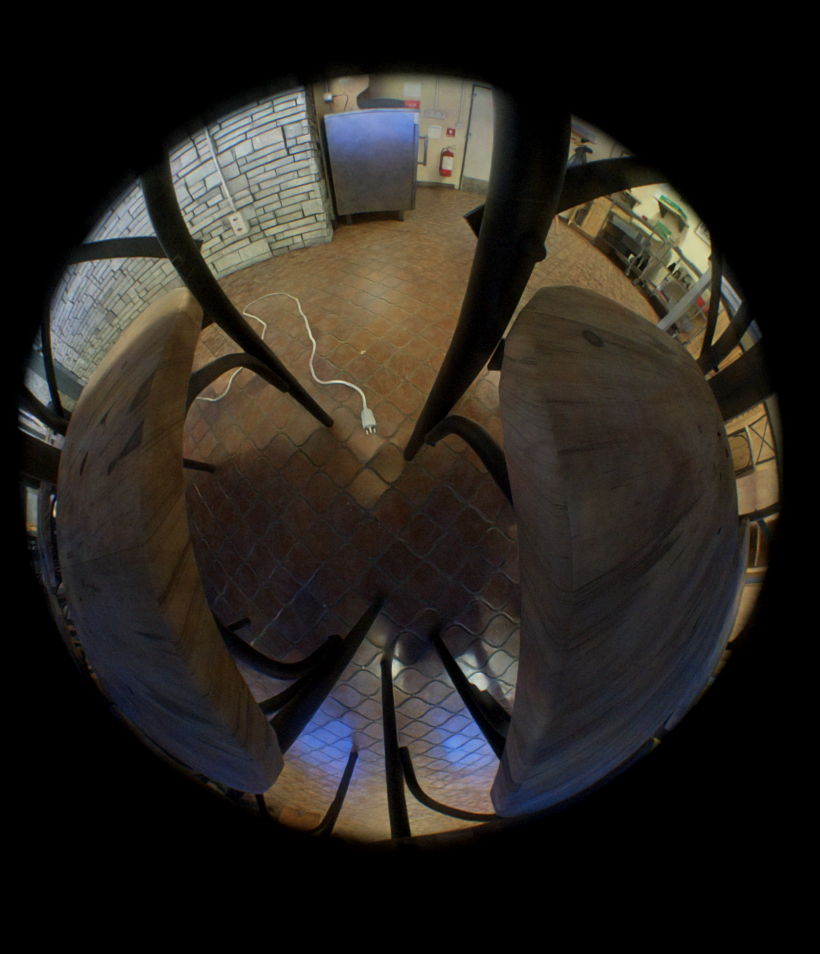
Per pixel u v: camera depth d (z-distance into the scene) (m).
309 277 0.741
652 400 0.058
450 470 0.523
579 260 0.992
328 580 0.453
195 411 0.568
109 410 0.057
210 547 0.459
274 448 0.533
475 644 0.409
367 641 0.414
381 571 0.461
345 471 0.519
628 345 0.067
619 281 1.019
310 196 0.533
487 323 0.086
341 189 0.642
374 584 0.453
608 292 0.870
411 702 0.359
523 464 0.061
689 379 0.070
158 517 0.051
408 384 0.581
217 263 0.716
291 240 0.768
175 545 0.055
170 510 0.058
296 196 0.507
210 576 0.435
